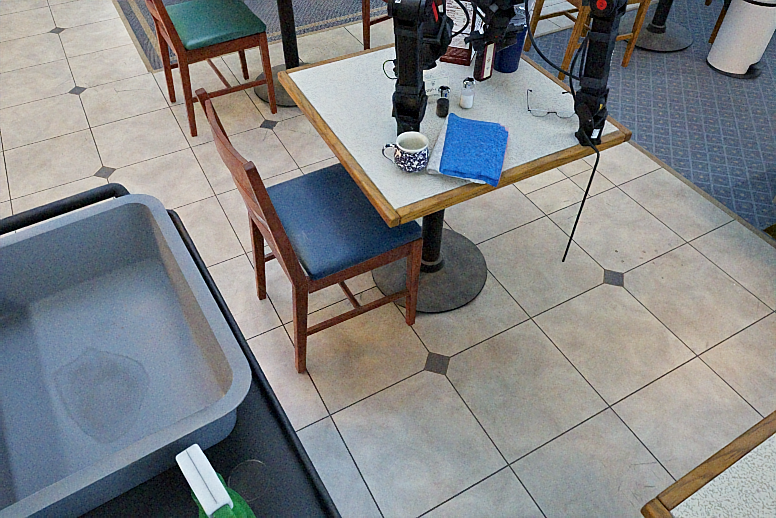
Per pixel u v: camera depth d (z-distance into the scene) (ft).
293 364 6.387
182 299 3.234
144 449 2.317
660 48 11.136
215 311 2.791
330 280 5.493
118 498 2.604
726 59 10.447
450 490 5.441
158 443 2.335
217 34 8.374
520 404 6.050
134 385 2.983
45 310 3.316
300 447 2.688
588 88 4.721
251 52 11.187
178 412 2.878
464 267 7.242
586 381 6.236
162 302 3.355
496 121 5.298
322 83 5.753
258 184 4.307
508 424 5.896
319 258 5.325
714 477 3.058
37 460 2.712
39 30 11.827
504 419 5.934
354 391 6.157
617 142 5.170
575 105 4.871
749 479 3.045
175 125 9.517
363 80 5.791
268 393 2.882
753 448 3.166
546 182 8.509
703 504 2.958
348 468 5.587
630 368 6.346
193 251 3.547
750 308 6.910
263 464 2.710
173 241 3.115
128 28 11.860
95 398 2.932
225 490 1.761
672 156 8.931
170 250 3.077
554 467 5.591
